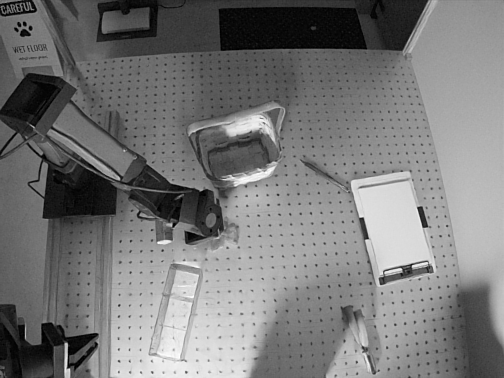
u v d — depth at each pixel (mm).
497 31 696
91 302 944
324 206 1001
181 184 1033
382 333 896
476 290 849
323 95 1105
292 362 886
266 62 1145
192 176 1039
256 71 1136
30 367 587
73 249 988
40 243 1778
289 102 1100
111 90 1139
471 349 853
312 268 953
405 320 903
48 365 607
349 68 1132
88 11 2207
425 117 1075
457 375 851
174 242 985
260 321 919
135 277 961
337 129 1069
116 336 917
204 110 1100
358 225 983
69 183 885
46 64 2008
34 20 1803
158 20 2168
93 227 1004
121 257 978
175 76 1140
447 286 931
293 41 2085
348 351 887
